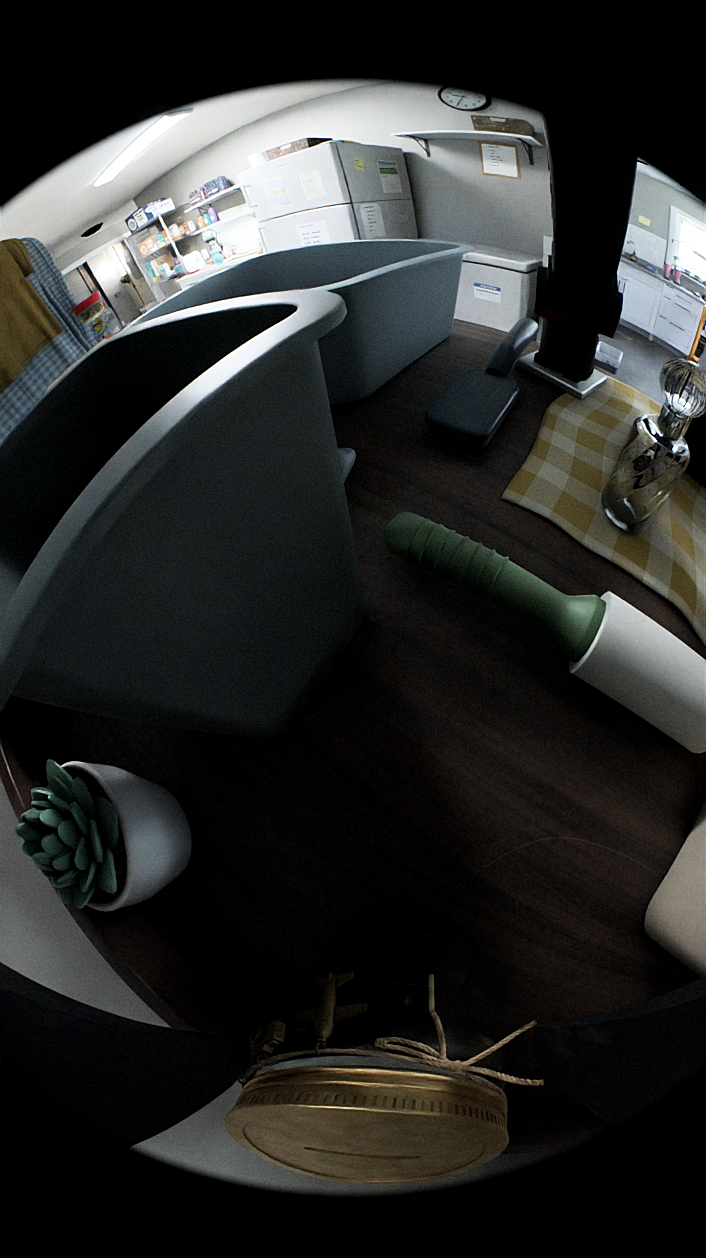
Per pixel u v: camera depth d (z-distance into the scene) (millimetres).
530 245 967
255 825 183
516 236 953
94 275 2522
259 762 195
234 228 1557
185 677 93
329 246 279
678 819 135
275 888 168
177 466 57
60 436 119
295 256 311
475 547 177
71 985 96
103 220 1113
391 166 649
